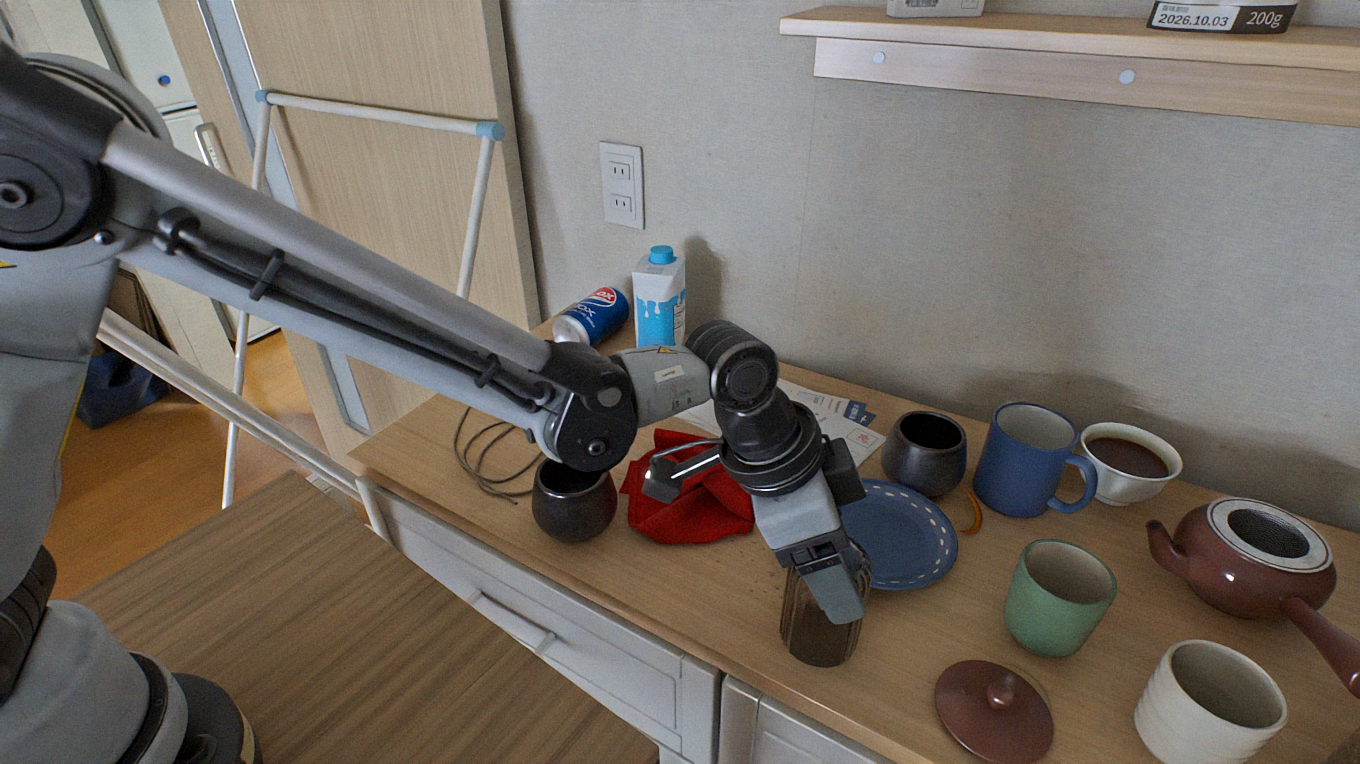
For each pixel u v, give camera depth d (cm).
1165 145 61.0
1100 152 64.0
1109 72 59.4
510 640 54.3
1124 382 73.0
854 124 75.1
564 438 35.1
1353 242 57.4
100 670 35.6
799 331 92.5
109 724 36.0
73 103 19.8
